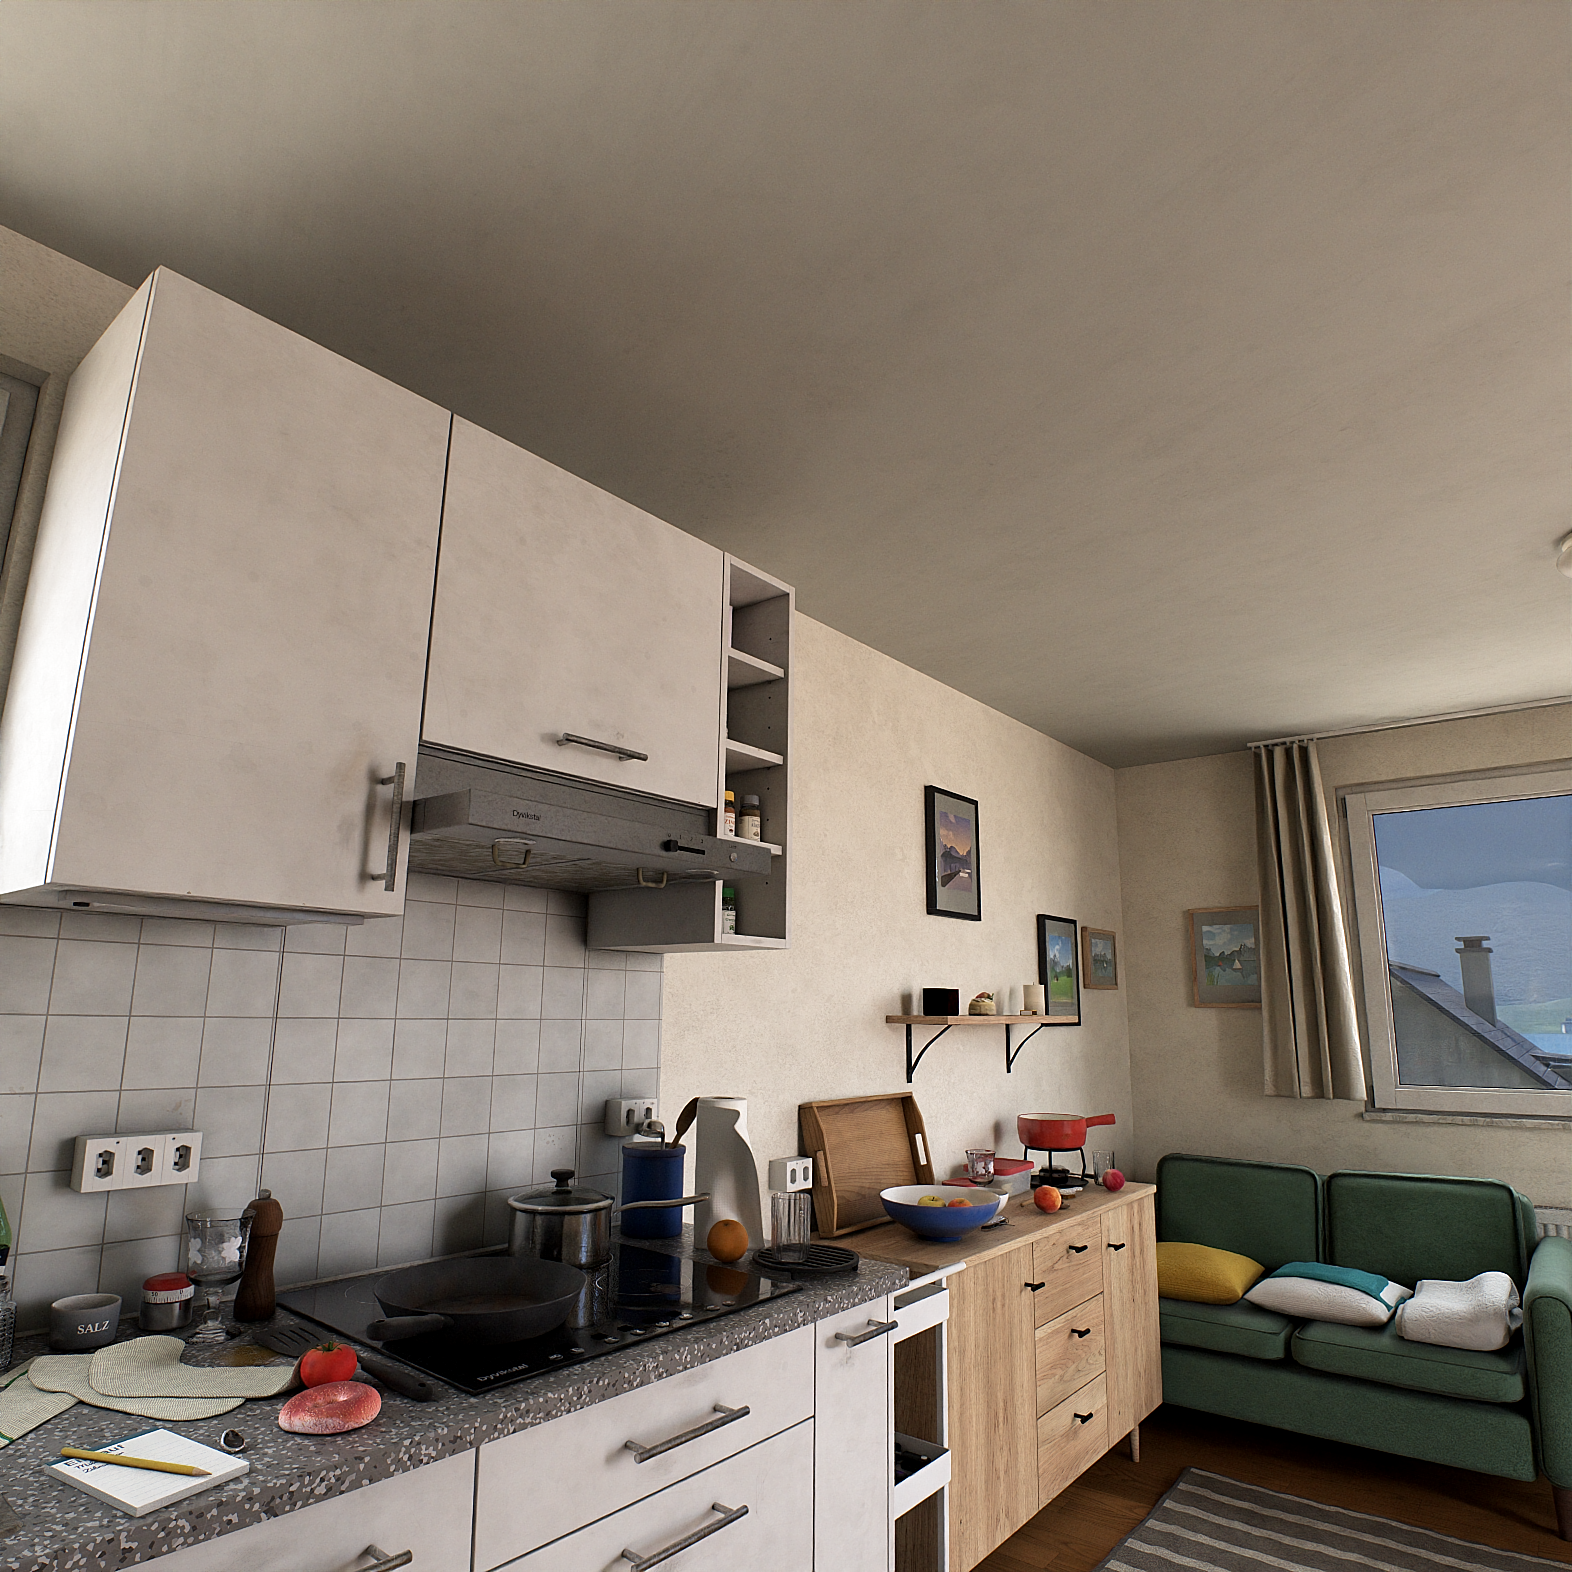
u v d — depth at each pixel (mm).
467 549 1457
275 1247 1341
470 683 1433
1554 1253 2809
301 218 1335
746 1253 1739
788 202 1310
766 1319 1373
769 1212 2314
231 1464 872
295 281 1456
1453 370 1618
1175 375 1659
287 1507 862
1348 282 1428
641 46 1087
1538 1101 3268
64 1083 1274
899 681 3065
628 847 1458
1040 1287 2340
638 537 1739
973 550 2321
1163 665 3074
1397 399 1704
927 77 1122
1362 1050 3651
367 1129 1587
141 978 1362
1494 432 1791
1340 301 1468
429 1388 1059
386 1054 1629
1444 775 3631
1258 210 1301
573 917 1968
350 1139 1564
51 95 1132
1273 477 1972
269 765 1194
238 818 1158
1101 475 1982
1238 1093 3855
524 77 1125
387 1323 1032
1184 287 1451
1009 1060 3311
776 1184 2311
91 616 1069
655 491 2071
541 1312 1237
